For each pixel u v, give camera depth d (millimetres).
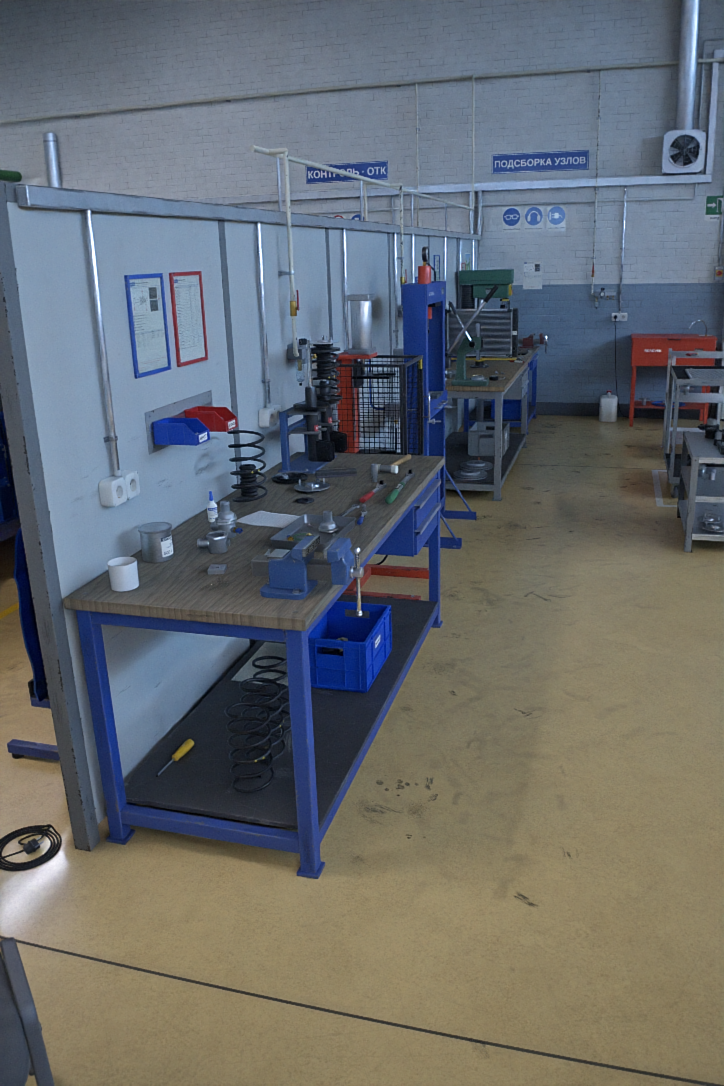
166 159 10183
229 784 2843
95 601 2486
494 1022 2075
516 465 7599
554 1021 2071
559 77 8786
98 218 2583
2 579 5204
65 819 2909
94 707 2637
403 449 4383
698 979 2172
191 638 3356
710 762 3115
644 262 9119
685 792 2948
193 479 3295
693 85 8318
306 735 2452
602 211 9076
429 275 5331
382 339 5835
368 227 5224
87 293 2556
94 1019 2112
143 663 3009
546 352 9339
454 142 9263
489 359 7309
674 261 9035
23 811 2956
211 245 3317
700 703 3527
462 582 4929
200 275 3222
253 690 2831
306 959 2291
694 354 7448
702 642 4076
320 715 3261
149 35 9779
